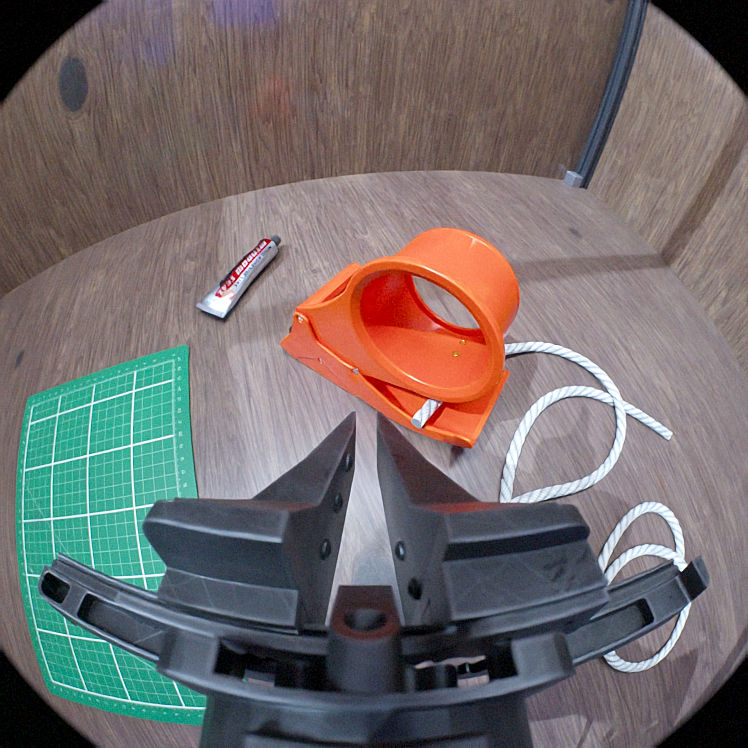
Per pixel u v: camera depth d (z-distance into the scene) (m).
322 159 0.411
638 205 0.451
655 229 0.435
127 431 0.210
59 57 0.098
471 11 0.236
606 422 0.247
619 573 0.176
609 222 0.477
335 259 0.329
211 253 0.330
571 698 0.123
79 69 0.134
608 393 0.264
